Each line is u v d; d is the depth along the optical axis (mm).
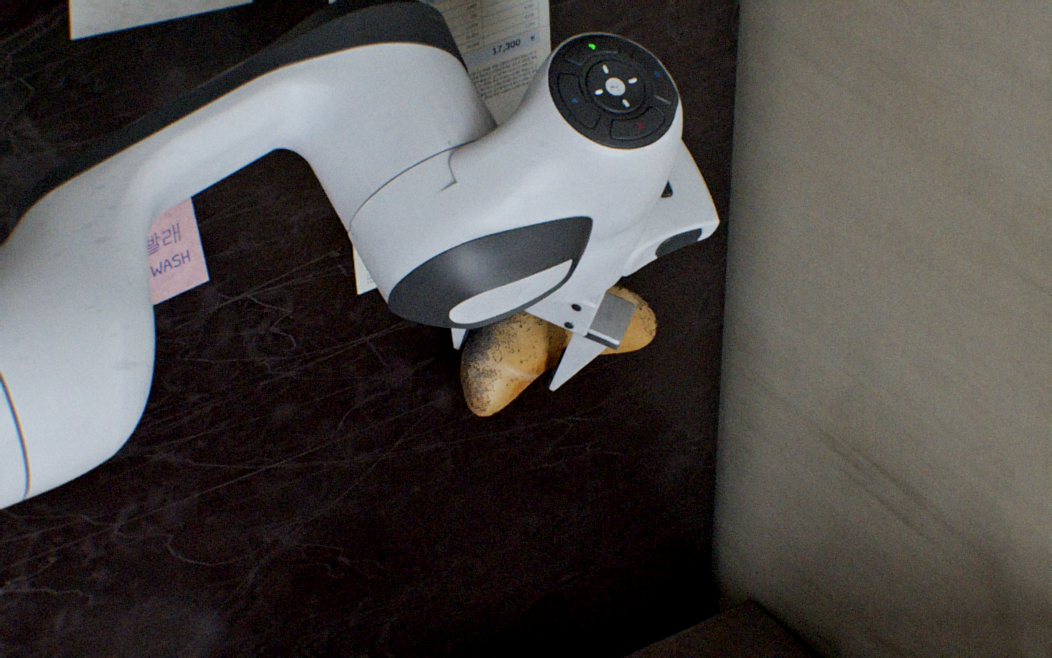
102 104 1446
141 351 1252
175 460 1600
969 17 1509
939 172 1578
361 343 1639
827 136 1665
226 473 1628
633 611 1916
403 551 1750
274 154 1530
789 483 1833
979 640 1696
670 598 1933
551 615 1867
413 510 1737
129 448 1575
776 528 1867
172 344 1555
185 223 1517
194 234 1524
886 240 1646
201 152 1319
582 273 1429
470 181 1318
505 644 1854
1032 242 1524
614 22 1629
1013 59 1487
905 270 1638
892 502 1731
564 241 1339
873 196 1643
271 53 1345
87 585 1608
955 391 1633
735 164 1765
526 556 1822
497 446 1752
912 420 1683
